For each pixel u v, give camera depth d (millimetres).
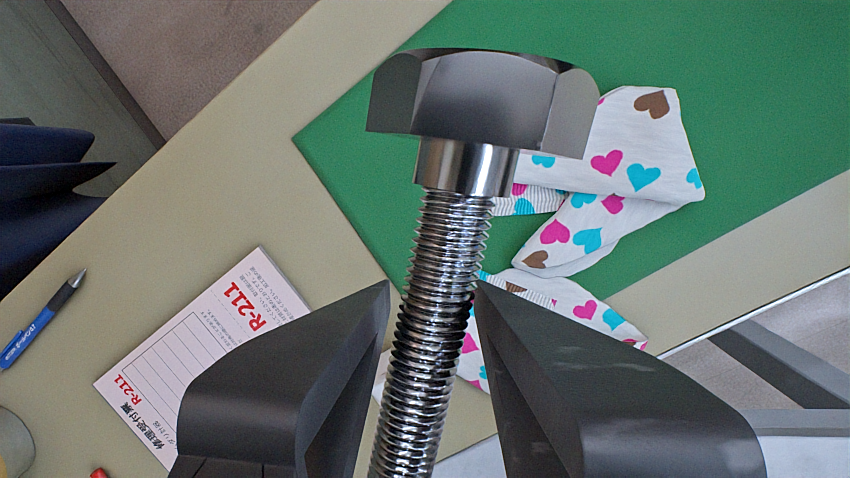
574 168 286
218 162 344
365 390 121
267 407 76
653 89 268
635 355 81
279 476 74
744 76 266
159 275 381
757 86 266
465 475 504
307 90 318
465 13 284
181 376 397
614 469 63
